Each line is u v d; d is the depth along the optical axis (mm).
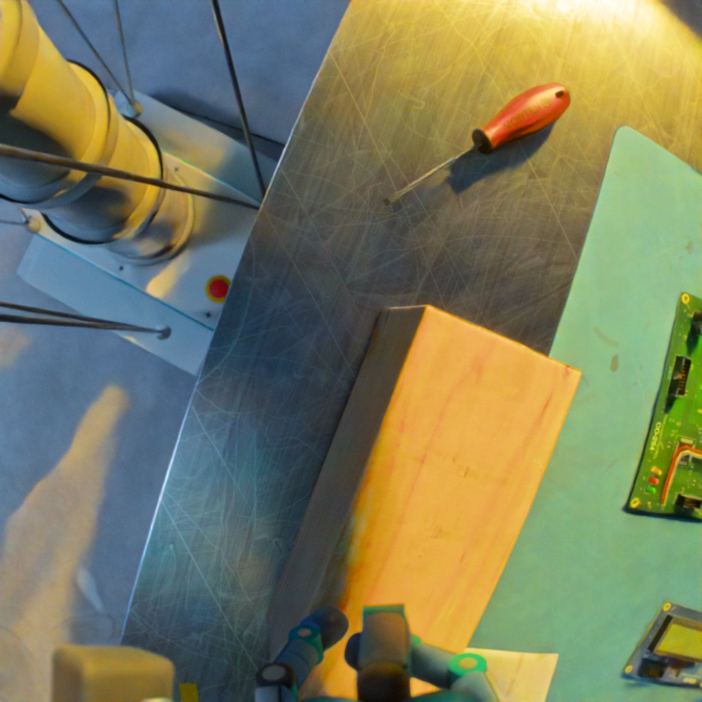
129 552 1165
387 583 245
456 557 250
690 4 351
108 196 532
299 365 322
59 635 1147
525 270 340
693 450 363
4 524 1112
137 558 1169
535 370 250
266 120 1152
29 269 972
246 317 315
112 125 450
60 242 879
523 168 336
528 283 341
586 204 344
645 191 349
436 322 240
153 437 1160
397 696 130
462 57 325
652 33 347
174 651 321
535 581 355
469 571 252
